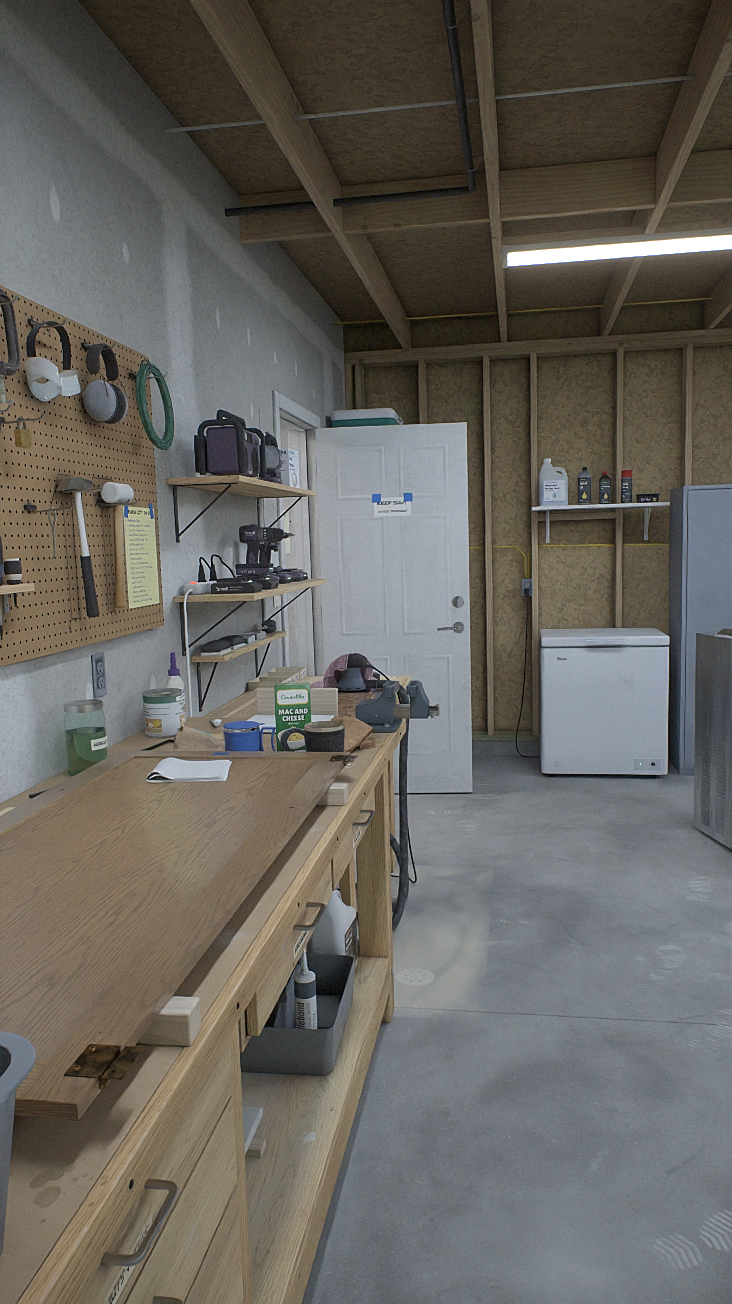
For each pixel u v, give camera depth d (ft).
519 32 8.303
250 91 7.998
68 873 4.457
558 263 15.409
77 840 4.958
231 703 10.792
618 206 11.256
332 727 6.935
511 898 11.961
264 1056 6.945
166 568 9.415
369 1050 7.701
